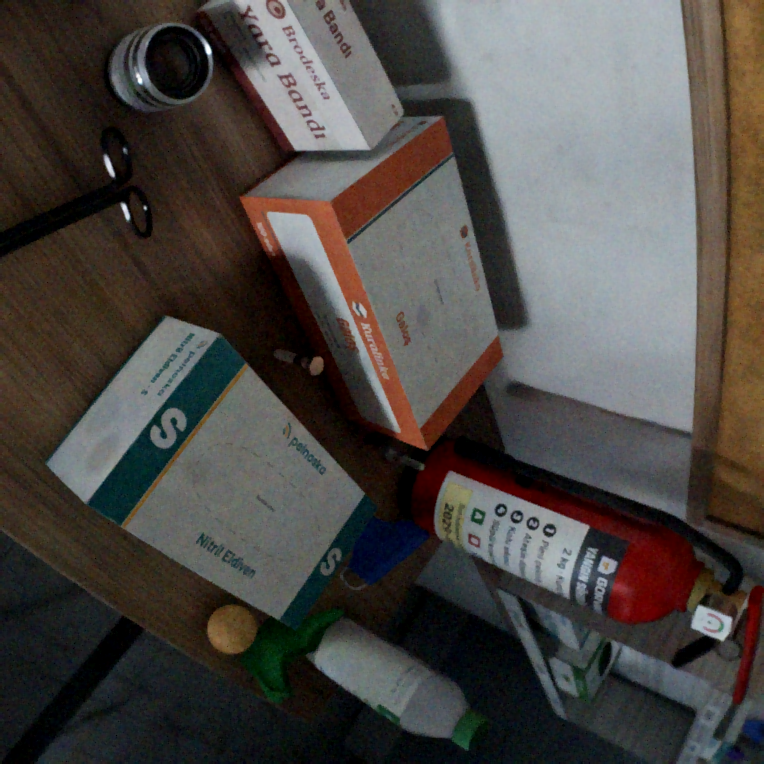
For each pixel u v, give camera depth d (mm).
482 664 2461
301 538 439
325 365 495
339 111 346
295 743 2295
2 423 317
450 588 1560
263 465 393
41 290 316
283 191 376
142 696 1638
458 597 1586
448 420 499
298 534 436
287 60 329
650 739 1173
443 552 1340
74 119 301
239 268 415
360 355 447
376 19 411
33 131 286
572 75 358
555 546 521
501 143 437
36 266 310
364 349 437
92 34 292
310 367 429
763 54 267
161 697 1696
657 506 678
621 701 1252
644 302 468
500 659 2438
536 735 2210
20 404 323
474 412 710
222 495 373
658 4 290
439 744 2358
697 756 868
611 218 428
